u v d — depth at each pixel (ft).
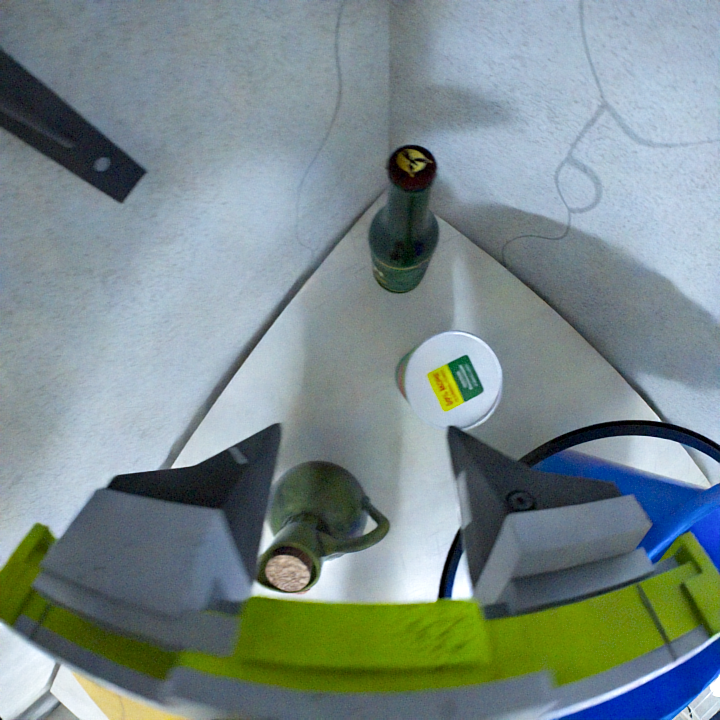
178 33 0.312
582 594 0.181
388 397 1.307
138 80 0.327
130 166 0.419
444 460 1.284
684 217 0.528
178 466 1.346
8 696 0.714
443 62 0.659
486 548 0.257
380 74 0.789
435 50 0.634
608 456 1.239
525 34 0.447
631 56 0.333
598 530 0.198
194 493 0.249
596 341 1.339
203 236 0.734
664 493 0.559
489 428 1.279
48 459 0.644
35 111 0.186
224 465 0.301
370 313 1.324
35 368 0.485
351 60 0.655
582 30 0.357
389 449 1.299
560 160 0.705
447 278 1.313
